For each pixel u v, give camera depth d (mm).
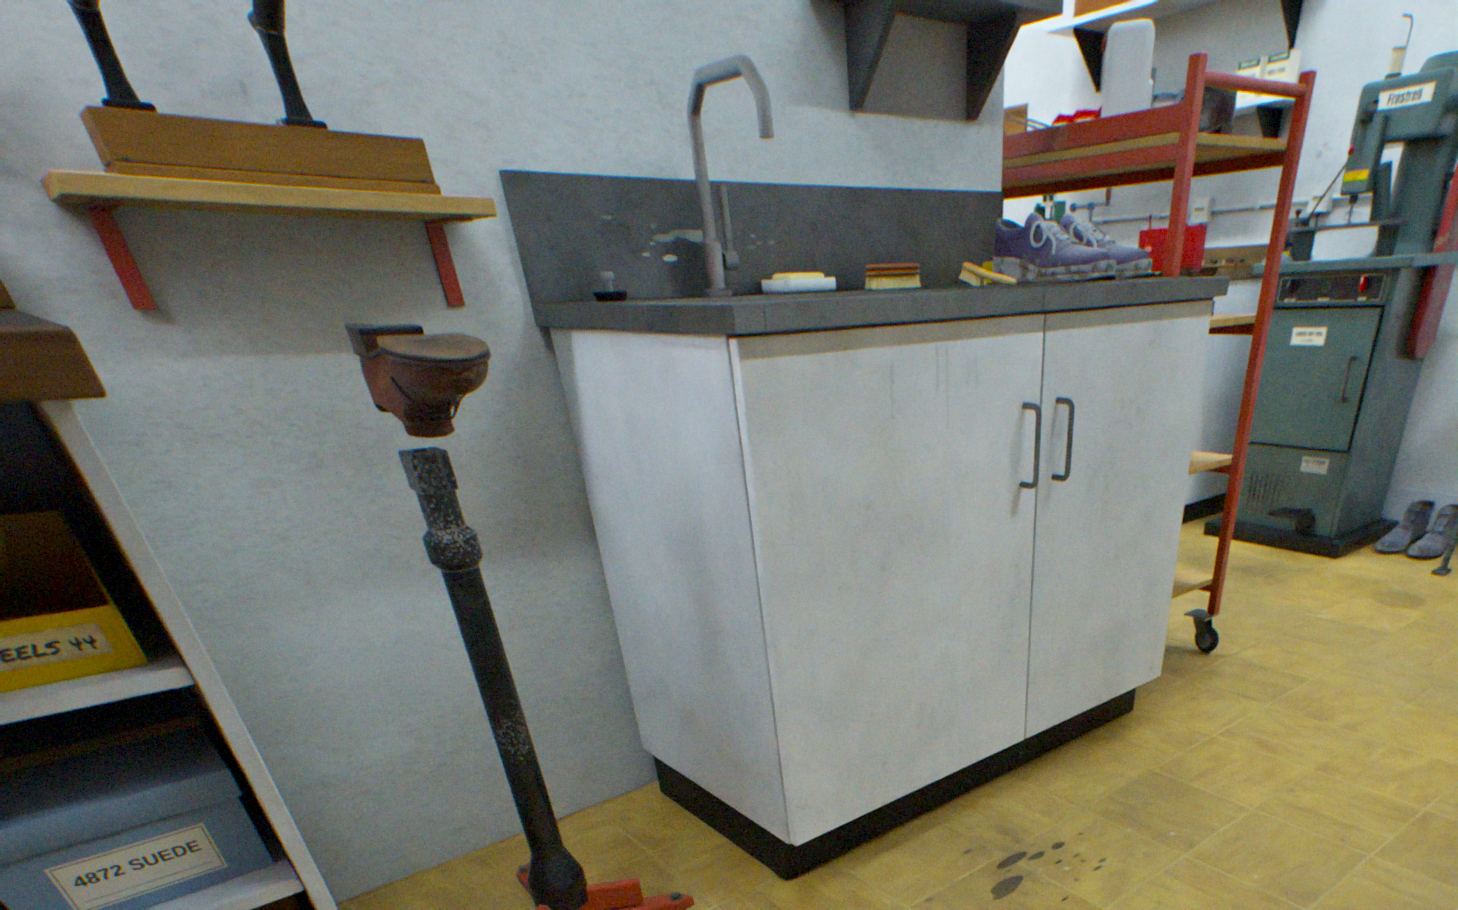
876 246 1746
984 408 1384
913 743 1588
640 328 1202
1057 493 1577
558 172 1370
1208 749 1979
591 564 1642
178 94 1098
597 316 1273
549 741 1727
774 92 1532
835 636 1369
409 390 935
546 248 1379
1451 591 2854
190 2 1079
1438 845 1629
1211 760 1935
